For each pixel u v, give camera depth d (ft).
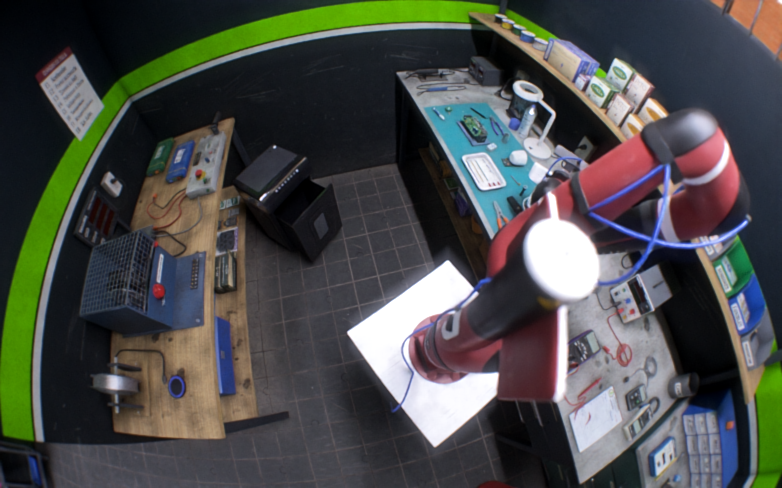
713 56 1.054
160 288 2.511
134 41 2.667
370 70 4.958
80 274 2.236
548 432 2.364
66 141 2.000
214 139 4.201
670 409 1.888
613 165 1.019
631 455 1.722
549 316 0.831
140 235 2.503
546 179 2.049
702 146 0.615
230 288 4.763
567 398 2.161
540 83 4.068
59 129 1.821
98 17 1.870
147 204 3.720
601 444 1.848
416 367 2.340
